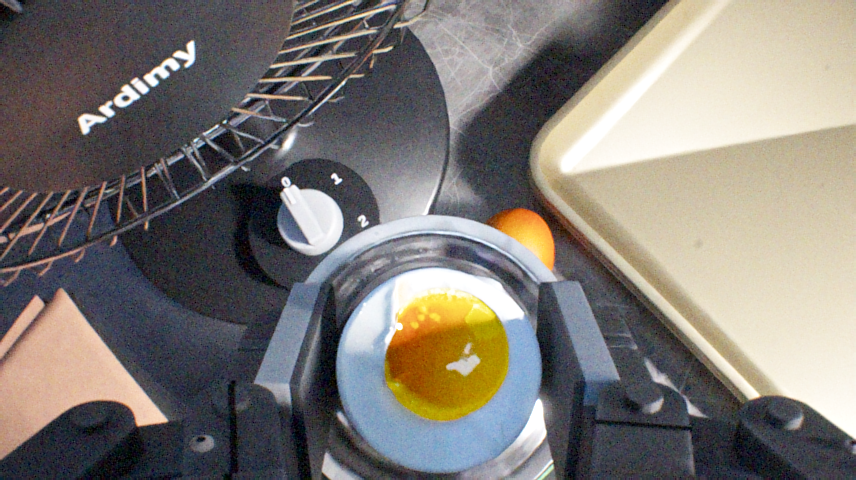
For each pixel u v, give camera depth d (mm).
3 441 385
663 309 355
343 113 386
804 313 375
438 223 154
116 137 155
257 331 120
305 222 344
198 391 394
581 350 106
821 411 365
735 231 384
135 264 395
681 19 394
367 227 369
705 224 385
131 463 84
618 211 388
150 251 390
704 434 92
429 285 116
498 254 153
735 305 377
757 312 376
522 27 425
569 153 391
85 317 404
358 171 385
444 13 428
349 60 396
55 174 151
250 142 356
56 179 154
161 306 403
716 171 390
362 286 146
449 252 150
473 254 151
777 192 387
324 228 354
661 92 399
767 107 396
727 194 388
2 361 394
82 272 408
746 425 85
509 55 422
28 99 122
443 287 117
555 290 126
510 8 427
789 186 387
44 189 154
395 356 117
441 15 428
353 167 384
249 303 384
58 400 389
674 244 384
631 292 396
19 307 406
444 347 119
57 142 141
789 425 83
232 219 379
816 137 392
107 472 80
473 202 407
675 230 385
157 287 392
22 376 392
